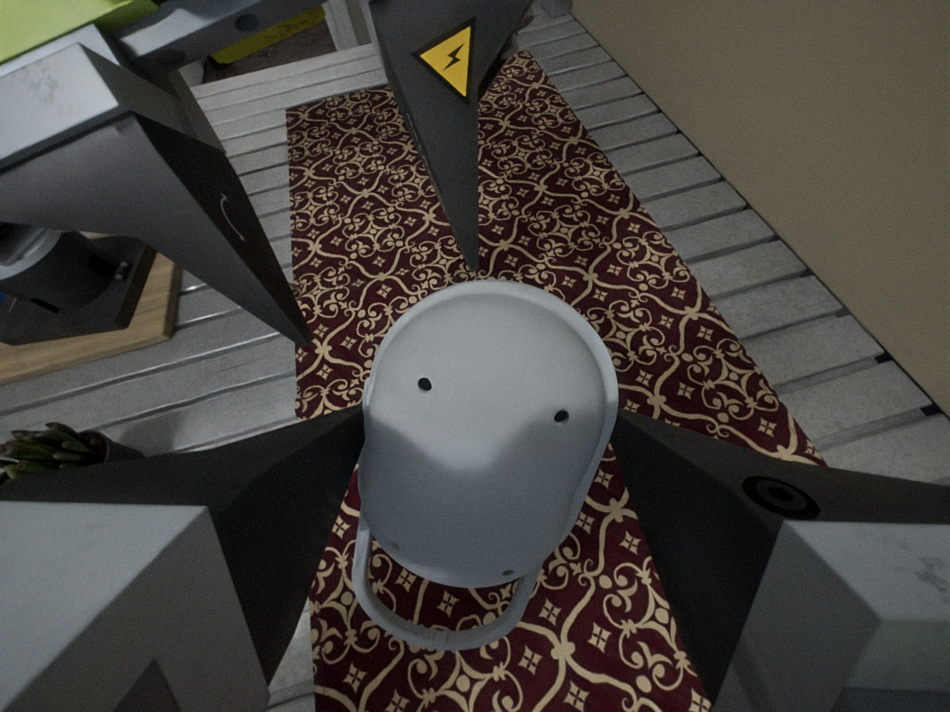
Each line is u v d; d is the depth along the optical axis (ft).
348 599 0.909
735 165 1.391
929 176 0.884
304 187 1.663
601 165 1.550
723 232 1.331
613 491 0.967
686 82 1.505
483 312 0.260
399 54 0.246
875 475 0.181
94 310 1.309
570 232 1.394
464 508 0.271
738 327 1.153
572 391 0.258
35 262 1.161
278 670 0.858
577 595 0.870
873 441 0.967
